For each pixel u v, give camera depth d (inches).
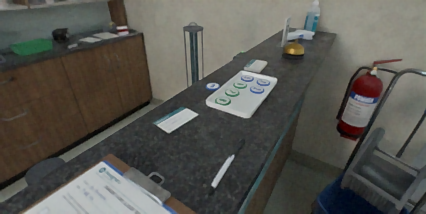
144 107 98.66
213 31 67.48
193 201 12.64
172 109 21.08
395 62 46.46
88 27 82.34
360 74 50.96
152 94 99.19
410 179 40.39
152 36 82.98
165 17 75.47
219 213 12.03
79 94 69.90
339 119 54.15
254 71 29.27
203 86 25.42
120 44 77.50
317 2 45.34
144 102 98.11
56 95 64.14
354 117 49.31
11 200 12.55
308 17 48.63
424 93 46.07
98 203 12.27
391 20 43.90
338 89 55.01
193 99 22.79
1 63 53.65
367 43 47.68
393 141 53.32
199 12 67.26
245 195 13.55
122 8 82.94
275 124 19.19
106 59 74.51
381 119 52.66
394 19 43.59
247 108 21.12
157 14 76.86
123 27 78.32
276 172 53.52
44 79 60.37
